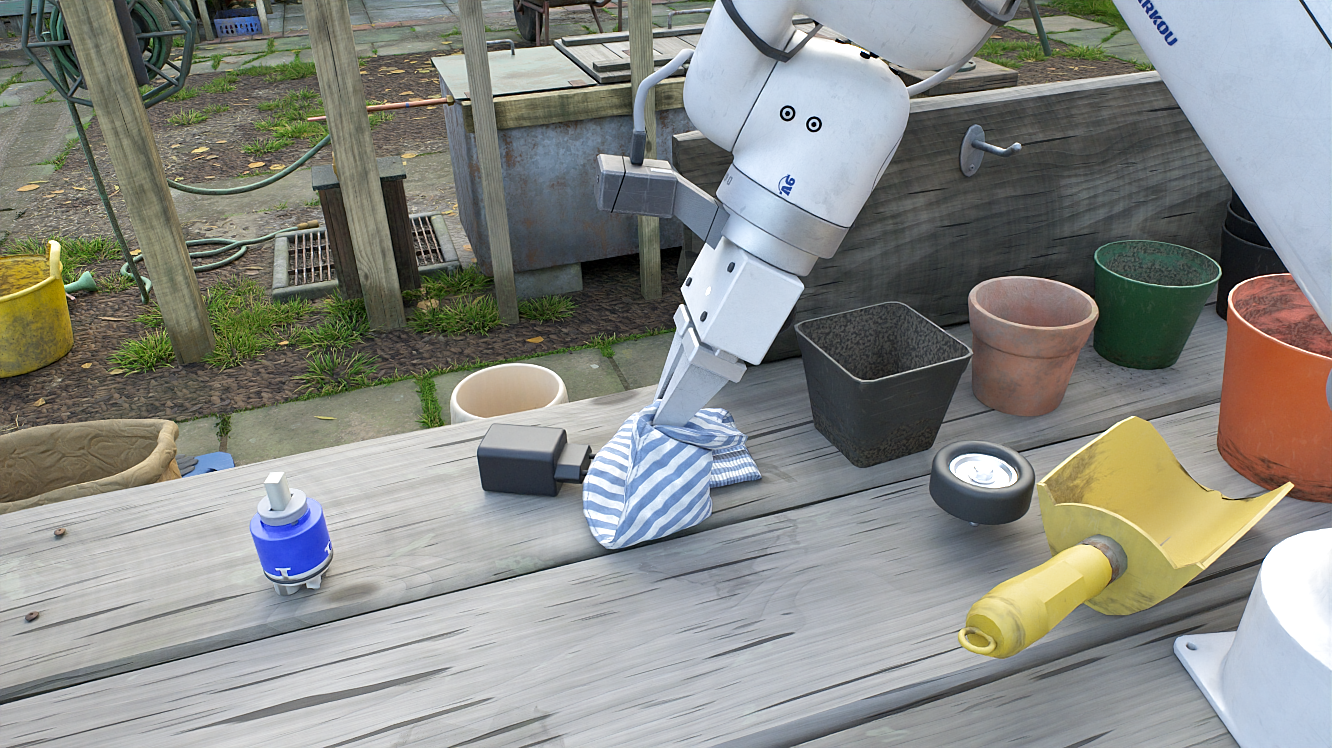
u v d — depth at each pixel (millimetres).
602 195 513
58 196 3707
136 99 2194
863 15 446
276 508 538
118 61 2134
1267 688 425
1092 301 683
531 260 2700
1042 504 537
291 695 492
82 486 1431
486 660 509
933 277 786
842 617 529
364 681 498
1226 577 547
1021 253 805
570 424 709
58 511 633
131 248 3218
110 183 3829
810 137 501
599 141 2601
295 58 5819
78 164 4068
